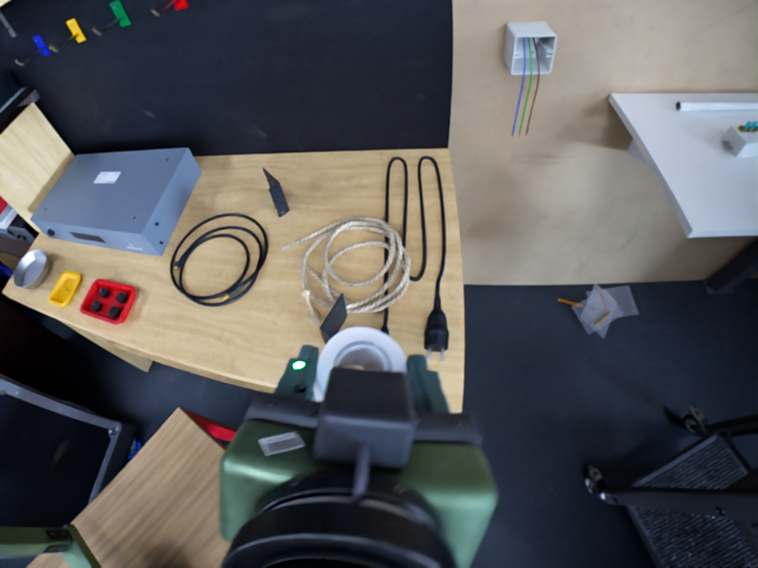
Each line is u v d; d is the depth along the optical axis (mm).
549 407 754
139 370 1408
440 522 71
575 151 639
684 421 492
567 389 759
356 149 789
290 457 99
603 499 469
